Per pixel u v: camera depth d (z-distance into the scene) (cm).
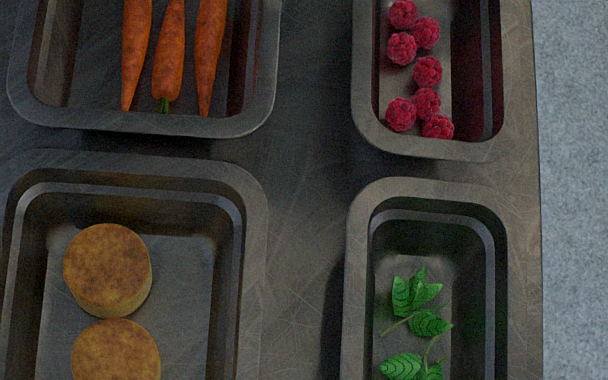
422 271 56.1
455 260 58.2
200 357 56.5
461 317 57.2
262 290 51.2
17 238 53.2
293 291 58.0
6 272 52.2
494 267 54.3
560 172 161.2
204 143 60.0
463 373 55.9
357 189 59.8
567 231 158.5
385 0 63.0
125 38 59.4
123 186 54.0
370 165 60.3
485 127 56.8
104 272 53.5
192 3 62.3
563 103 164.6
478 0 59.4
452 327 57.7
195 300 57.4
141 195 54.4
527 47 63.2
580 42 168.0
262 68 54.4
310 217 59.2
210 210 55.4
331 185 59.8
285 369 56.8
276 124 60.6
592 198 160.4
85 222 57.5
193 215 56.1
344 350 50.6
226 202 54.4
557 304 155.2
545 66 166.2
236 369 50.1
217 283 57.1
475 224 55.1
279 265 58.3
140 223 57.4
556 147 162.3
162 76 58.5
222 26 60.1
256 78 54.2
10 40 61.0
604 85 166.1
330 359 57.1
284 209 59.2
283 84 61.3
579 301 155.6
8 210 51.6
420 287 55.2
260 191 52.5
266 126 60.5
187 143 59.9
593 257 157.7
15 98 53.0
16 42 53.9
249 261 51.5
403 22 61.1
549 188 160.3
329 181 59.8
